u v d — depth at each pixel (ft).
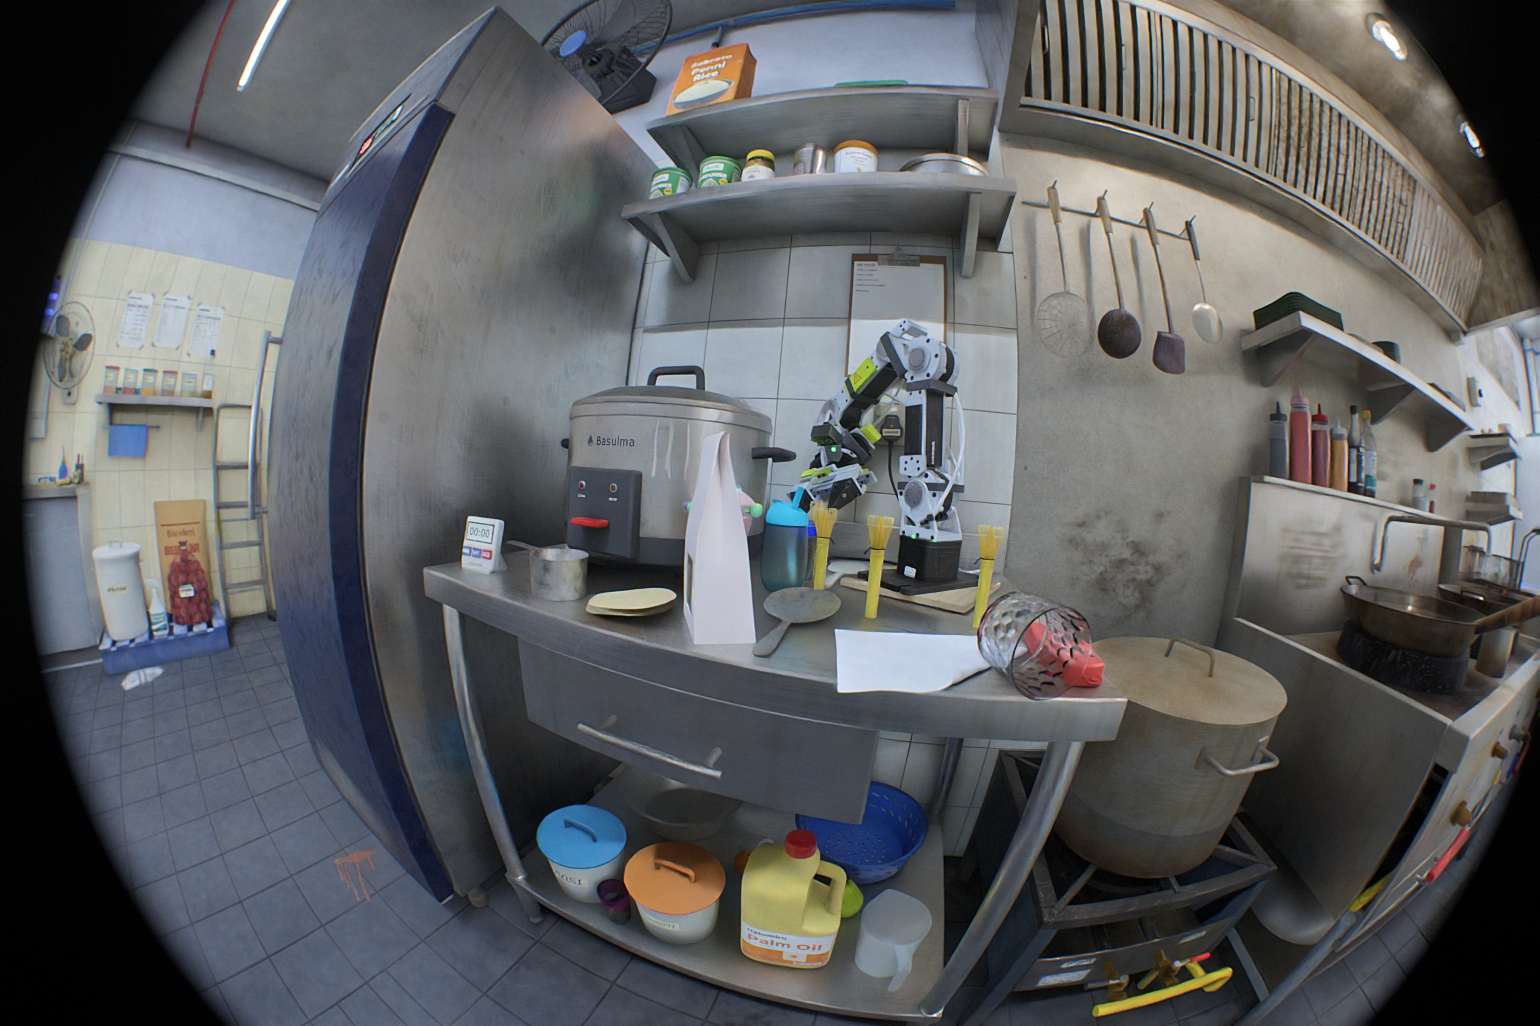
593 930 1.657
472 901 1.775
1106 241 2.622
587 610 1.544
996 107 2.178
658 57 3.563
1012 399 2.918
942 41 2.771
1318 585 1.994
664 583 2.084
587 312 2.959
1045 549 2.895
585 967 1.621
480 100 1.425
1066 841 1.648
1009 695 1.087
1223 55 1.104
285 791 1.603
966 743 3.065
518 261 2.196
